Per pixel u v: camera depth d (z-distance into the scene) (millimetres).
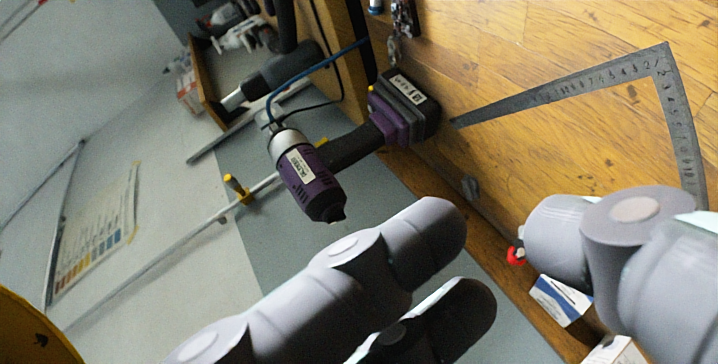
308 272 63
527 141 297
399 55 423
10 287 830
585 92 194
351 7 479
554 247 59
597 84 179
